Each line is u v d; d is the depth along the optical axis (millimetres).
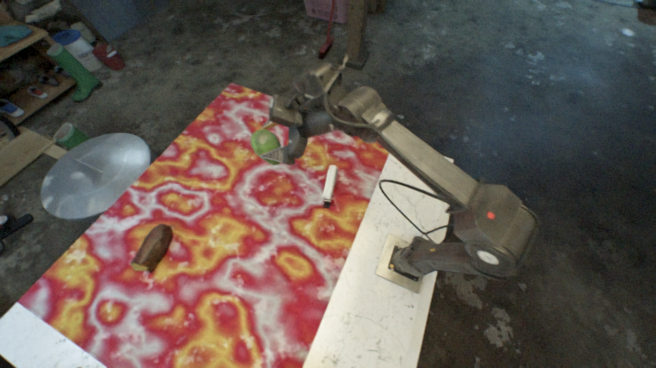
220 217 756
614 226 1504
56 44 1808
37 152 1718
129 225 742
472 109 1999
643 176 1685
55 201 936
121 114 1956
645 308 1280
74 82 2019
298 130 417
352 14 1881
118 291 650
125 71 2221
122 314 624
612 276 1359
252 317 621
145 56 2333
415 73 2223
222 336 601
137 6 2536
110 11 2344
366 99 311
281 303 638
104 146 1047
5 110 1757
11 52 1644
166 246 689
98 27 2304
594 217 1533
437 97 2067
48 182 980
